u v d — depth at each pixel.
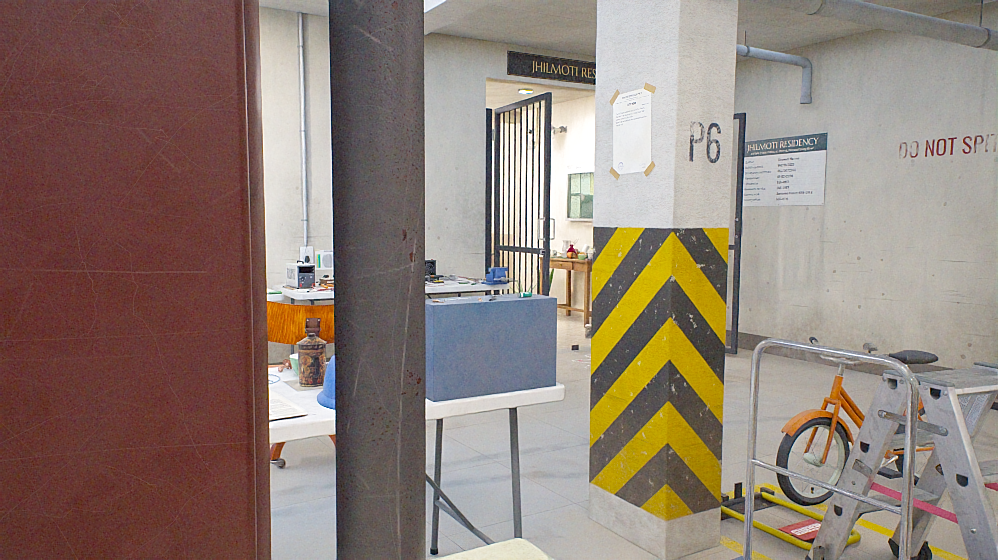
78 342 0.201
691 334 2.660
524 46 6.354
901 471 3.425
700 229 2.642
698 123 2.596
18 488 0.197
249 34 0.234
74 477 0.204
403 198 0.204
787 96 6.542
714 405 2.748
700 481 2.741
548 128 5.417
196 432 0.218
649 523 2.743
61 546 0.204
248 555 0.229
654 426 2.696
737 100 7.013
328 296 4.880
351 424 0.209
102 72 0.199
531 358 2.129
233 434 0.224
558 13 5.358
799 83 6.435
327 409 1.905
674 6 2.530
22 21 0.190
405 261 0.206
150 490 0.213
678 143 2.556
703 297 2.676
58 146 0.196
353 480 0.210
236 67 0.216
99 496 0.207
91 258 0.201
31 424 0.198
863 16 3.953
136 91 0.204
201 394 0.218
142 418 0.211
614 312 2.864
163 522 0.216
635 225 2.740
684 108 2.557
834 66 6.150
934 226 5.512
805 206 6.426
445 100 6.018
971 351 5.332
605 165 2.876
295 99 5.413
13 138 0.191
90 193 0.200
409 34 0.203
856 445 2.396
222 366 0.221
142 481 0.212
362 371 0.206
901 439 2.403
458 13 4.272
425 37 5.888
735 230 6.537
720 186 2.675
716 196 2.669
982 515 2.035
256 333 0.241
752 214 6.911
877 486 2.369
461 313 2.002
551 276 9.520
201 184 0.214
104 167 0.201
